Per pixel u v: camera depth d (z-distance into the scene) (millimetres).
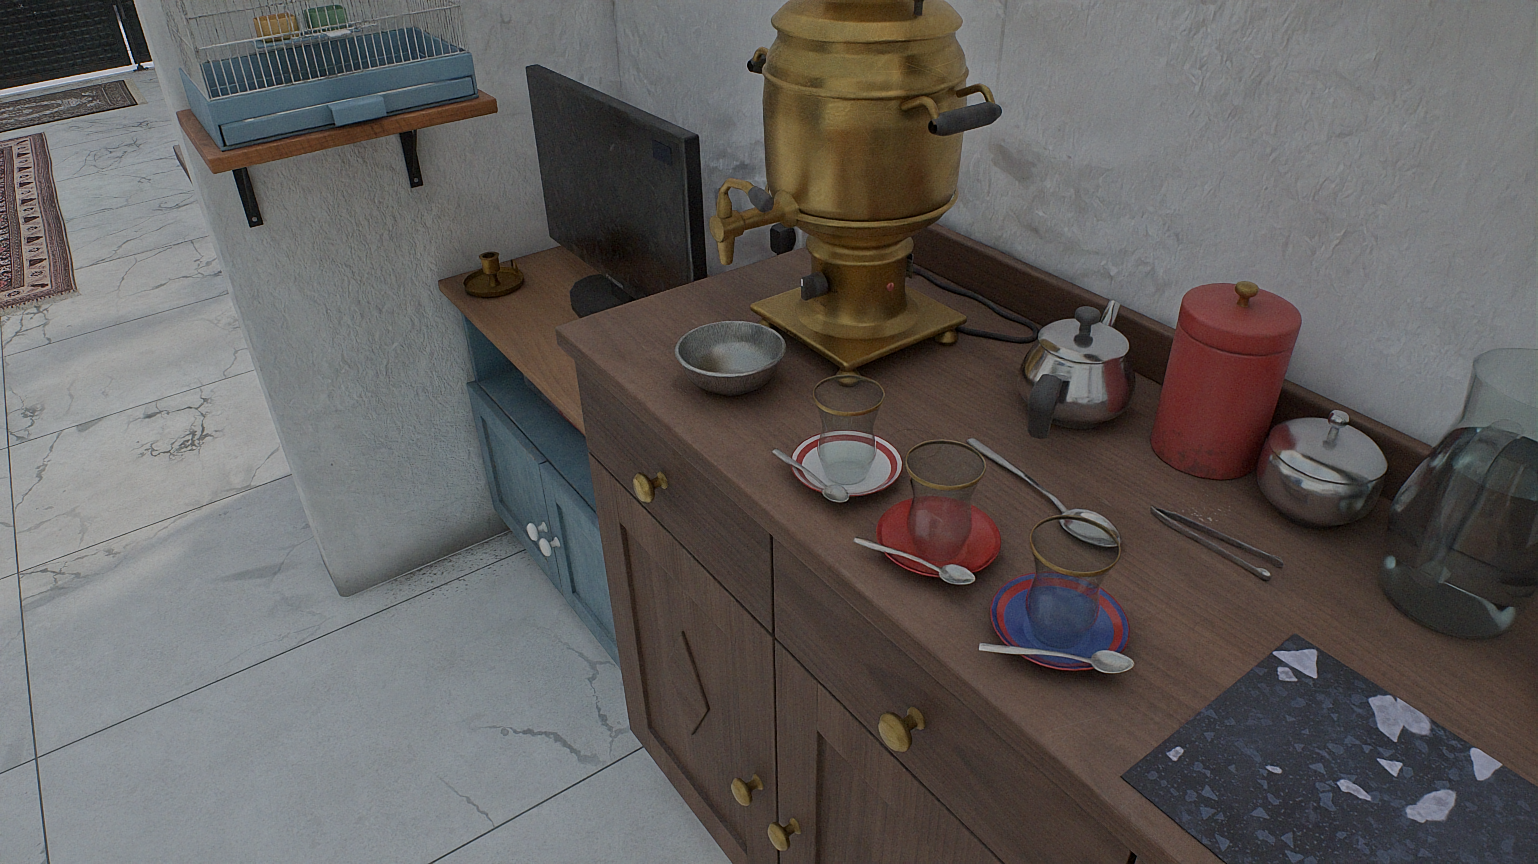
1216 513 853
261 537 2159
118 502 2273
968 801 784
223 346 2903
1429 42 734
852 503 877
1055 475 904
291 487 2311
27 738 1695
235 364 2810
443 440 1967
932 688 771
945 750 786
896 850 941
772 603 964
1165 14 910
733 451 947
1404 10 741
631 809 1574
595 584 1686
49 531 2186
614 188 1529
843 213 949
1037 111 1075
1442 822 592
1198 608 758
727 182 912
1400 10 743
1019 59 1070
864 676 856
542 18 1703
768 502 881
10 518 2227
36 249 3567
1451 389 811
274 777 1630
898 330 1067
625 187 1496
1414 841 582
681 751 1406
